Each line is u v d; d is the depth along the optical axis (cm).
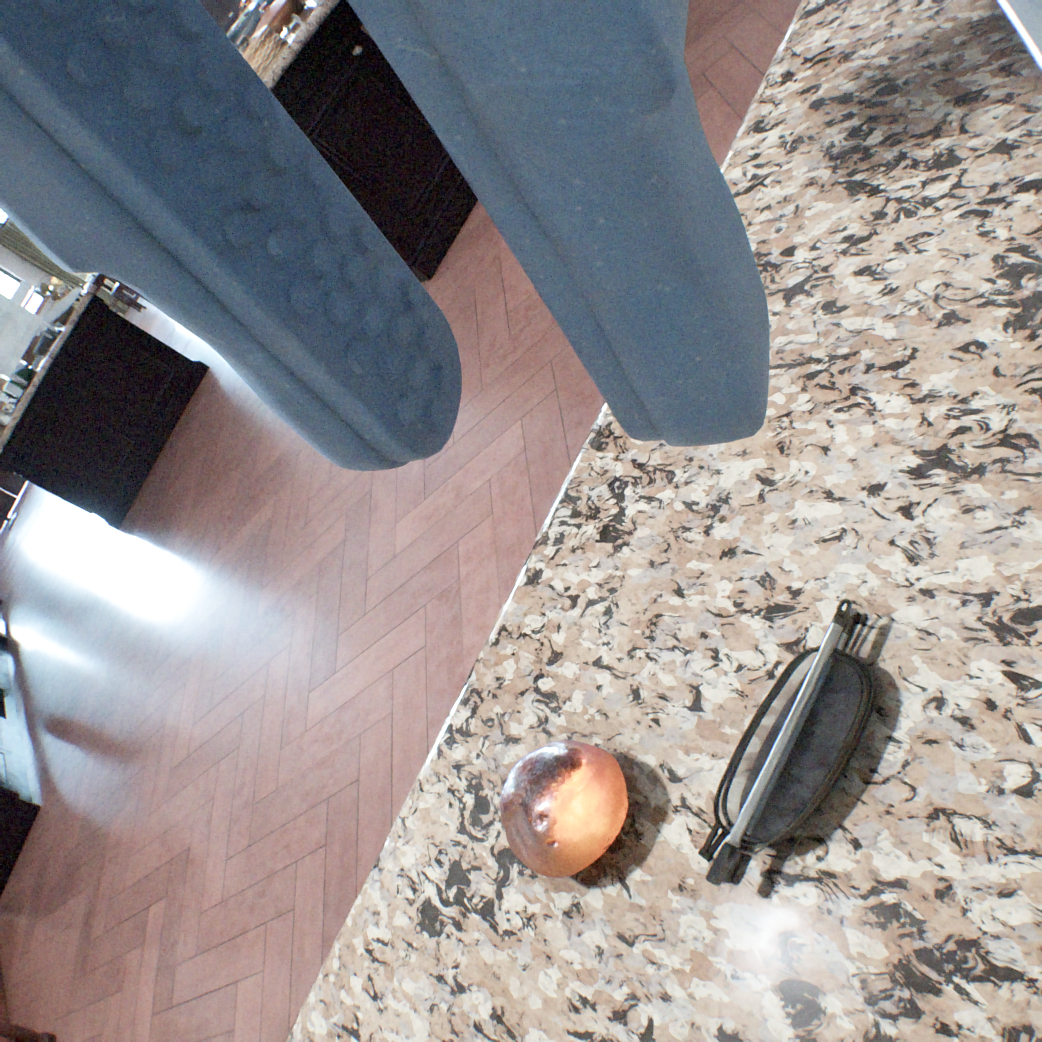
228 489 387.1
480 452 233.2
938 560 20.6
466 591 206.6
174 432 536.8
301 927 190.5
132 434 530.0
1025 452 20.0
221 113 6.1
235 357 7.2
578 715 27.3
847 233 28.5
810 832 19.7
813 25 36.6
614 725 26.0
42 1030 275.5
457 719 31.6
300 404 7.7
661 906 21.6
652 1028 19.9
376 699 213.0
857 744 19.4
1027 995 14.4
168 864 257.0
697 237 5.6
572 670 28.5
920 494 21.8
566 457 202.8
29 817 391.1
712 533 26.8
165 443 540.5
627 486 30.9
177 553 402.2
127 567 466.7
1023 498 19.5
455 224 326.5
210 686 295.8
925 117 28.2
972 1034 14.7
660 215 5.2
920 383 23.4
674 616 26.3
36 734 464.0
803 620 22.8
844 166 30.3
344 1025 27.9
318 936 184.3
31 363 638.3
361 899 30.7
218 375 518.1
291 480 330.3
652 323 6.0
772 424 27.1
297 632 263.6
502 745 29.2
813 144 32.3
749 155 35.3
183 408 544.3
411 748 192.9
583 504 32.3
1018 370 21.2
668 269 5.6
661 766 23.9
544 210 5.1
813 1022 17.2
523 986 23.4
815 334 27.5
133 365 524.9
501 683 30.8
